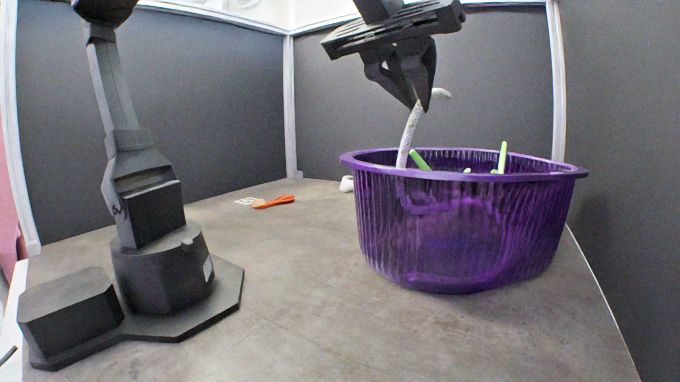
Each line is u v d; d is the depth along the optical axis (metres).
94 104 0.481
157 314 0.254
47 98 0.381
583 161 0.395
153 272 0.247
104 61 0.255
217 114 0.795
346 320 0.278
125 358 0.190
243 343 0.239
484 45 0.630
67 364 0.158
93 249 0.417
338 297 0.321
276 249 0.458
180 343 0.227
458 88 0.704
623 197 0.224
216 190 0.828
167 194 0.300
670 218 0.129
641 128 0.182
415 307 0.292
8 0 0.248
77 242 0.440
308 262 0.412
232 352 0.225
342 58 0.884
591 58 0.314
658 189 0.151
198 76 0.715
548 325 0.219
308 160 1.053
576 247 0.375
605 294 0.230
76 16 0.387
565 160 0.537
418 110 0.285
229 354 0.222
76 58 0.417
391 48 0.270
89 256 0.386
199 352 0.219
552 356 0.178
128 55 0.526
